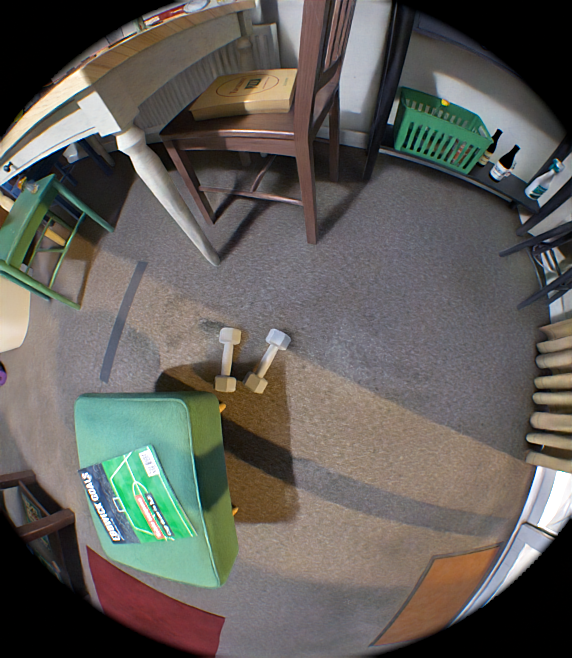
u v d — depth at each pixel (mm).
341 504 634
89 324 848
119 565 569
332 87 477
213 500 404
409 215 862
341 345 758
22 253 511
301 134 414
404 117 568
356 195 899
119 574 546
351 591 526
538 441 526
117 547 321
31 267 1000
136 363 790
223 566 343
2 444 723
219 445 505
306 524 623
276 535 618
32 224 519
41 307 907
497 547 478
